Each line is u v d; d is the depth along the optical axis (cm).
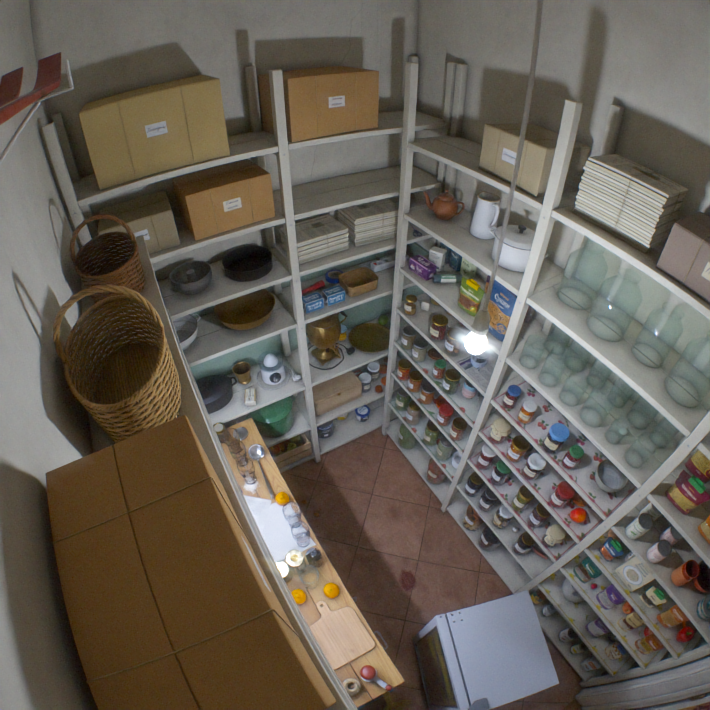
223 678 30.7
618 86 103.0
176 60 132.4
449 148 163.6
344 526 273.5
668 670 115.7
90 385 81.3
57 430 60.1
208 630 34.0
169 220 148.0
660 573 119.8
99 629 32.7
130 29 114.3
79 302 109.7
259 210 165.5
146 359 91.9
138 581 37.1
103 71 120.2
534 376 159.3
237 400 240.4
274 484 206.3
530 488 180.8
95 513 42.5
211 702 28.8
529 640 144.4
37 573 34.4
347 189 192.1
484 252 167.5
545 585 197.1
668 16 70.8
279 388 246.9
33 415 52.3
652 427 137.8
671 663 112.3
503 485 211.8
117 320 90.3
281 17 139.3
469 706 127.5
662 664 117.6
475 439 210.9
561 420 176.6
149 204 151.5
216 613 35.4
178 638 33.2
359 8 149.9
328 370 257.1
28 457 45.4
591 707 159.1
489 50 141.3
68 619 35.4
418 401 256.0
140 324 91.3
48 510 44.8
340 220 213.5
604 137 114.7
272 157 182.5
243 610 35.8
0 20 53.4
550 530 179.5
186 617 34.8
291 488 295.3
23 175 77.3
